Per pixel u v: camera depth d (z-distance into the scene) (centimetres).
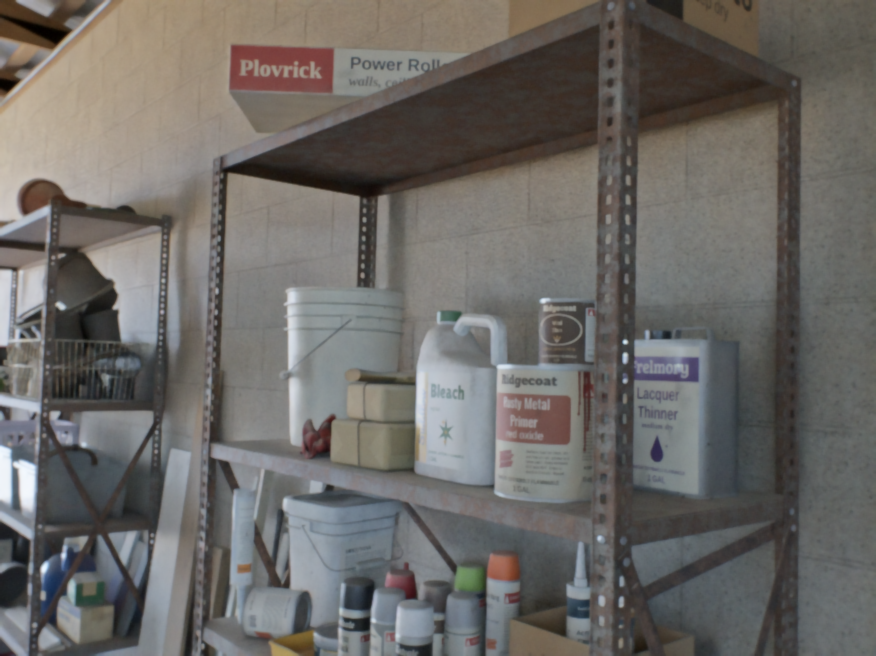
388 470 150.0
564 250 177.4
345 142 183.4
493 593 163.6
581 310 150.0
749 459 142.4
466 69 131.2
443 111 159.5
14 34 491.4
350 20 247.5
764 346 141.3
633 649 135.8
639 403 137.1
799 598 134.4
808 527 133.9
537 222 184.2
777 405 136.3
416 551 210.4
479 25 202.4
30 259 486.4
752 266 143.9
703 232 151.6
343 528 190.5
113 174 405.2
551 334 151.0
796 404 133.7
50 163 494.1
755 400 142.1
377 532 198.1
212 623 195.3
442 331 146.4
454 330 146.8
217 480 299.6
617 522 104.5
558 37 116.3
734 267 146.5
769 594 138.4
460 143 181.7
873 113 129.5
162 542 319.0
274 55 152.8
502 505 119.9
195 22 337.4
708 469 127.9
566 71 136.5
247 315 288.4
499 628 162.5
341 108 158.9
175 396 332.8
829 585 130.9
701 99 148.5
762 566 139.5
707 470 127.8
